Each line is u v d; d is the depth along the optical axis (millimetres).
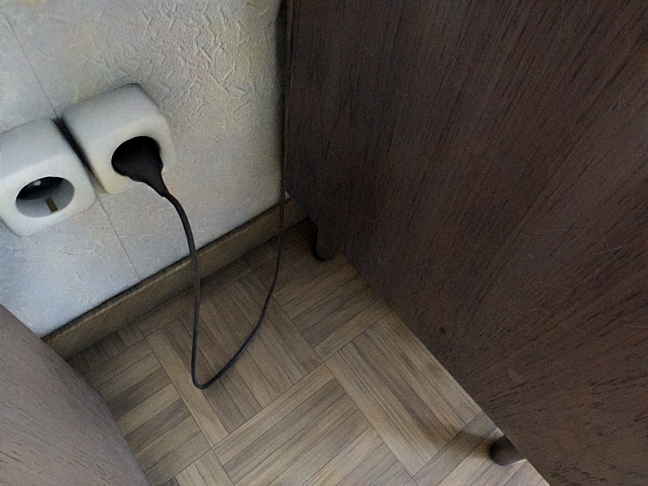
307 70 421
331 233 551
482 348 417
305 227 728
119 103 380
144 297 608
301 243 712
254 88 486
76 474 300
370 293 676
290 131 506
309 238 718
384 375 615
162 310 642
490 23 256
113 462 421
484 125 293
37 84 347
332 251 684
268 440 566
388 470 558
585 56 225
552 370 357
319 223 564
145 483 511
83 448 352
